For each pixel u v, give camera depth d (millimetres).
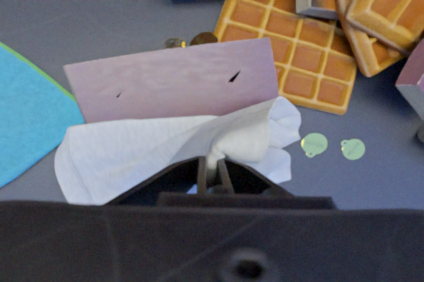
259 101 235
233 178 91
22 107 221
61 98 229
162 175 75
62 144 220
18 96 220
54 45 227
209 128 169
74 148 213
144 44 243
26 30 223
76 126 208
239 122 124
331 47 269
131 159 228
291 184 281
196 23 251
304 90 265
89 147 213
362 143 293
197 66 214
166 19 245
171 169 78
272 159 196
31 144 223
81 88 201
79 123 228
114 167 233
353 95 289
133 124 215
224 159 90
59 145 233
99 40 234
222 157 93
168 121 220
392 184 308
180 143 221
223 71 219
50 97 227
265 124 99
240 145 89
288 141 243
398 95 303
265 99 235
